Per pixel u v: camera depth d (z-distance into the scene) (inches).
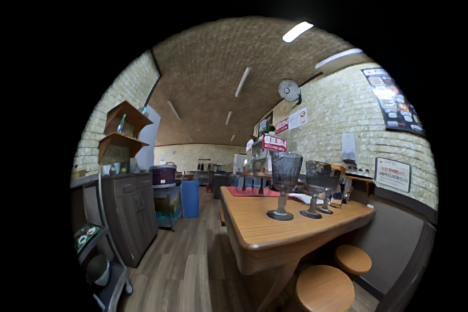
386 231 16.47
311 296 10.96
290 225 8.91
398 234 11.46
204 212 87.24
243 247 6.05
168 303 15.45
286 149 66.64
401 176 10.53
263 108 83.95
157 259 29.62
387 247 14.81
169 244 40.85
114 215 14.28
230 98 67.53
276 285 12.30
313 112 41.70
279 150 65.24
